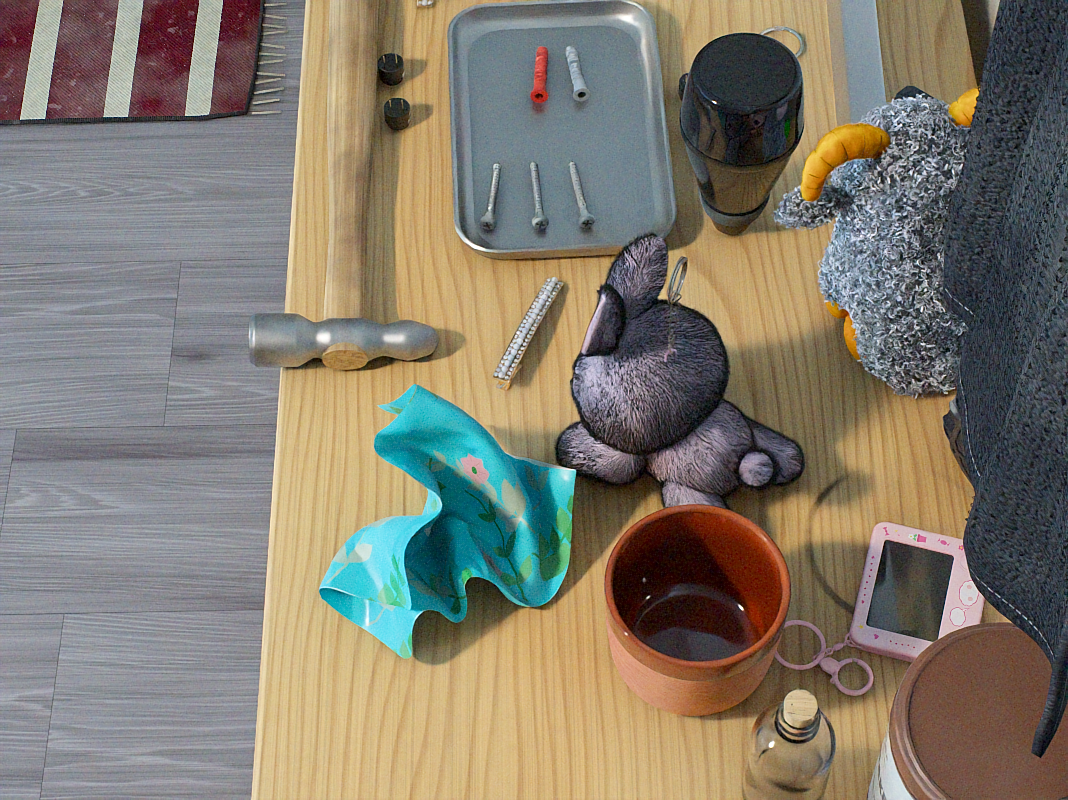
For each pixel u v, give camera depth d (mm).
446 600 1038
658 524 1001
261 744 1007
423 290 1165
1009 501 784
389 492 1088
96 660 1726
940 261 1064
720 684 969
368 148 1201
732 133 1079
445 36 1277
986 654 910
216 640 1735
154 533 1796
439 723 1012
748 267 1171
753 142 1083
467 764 999
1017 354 808
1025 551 799
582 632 1039
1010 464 769
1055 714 765
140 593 1762
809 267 1170
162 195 2015
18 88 2091
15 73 2103
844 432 1106
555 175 1208
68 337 1918
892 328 1079
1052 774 878
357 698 1020
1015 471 769
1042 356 719
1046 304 708
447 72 1260
